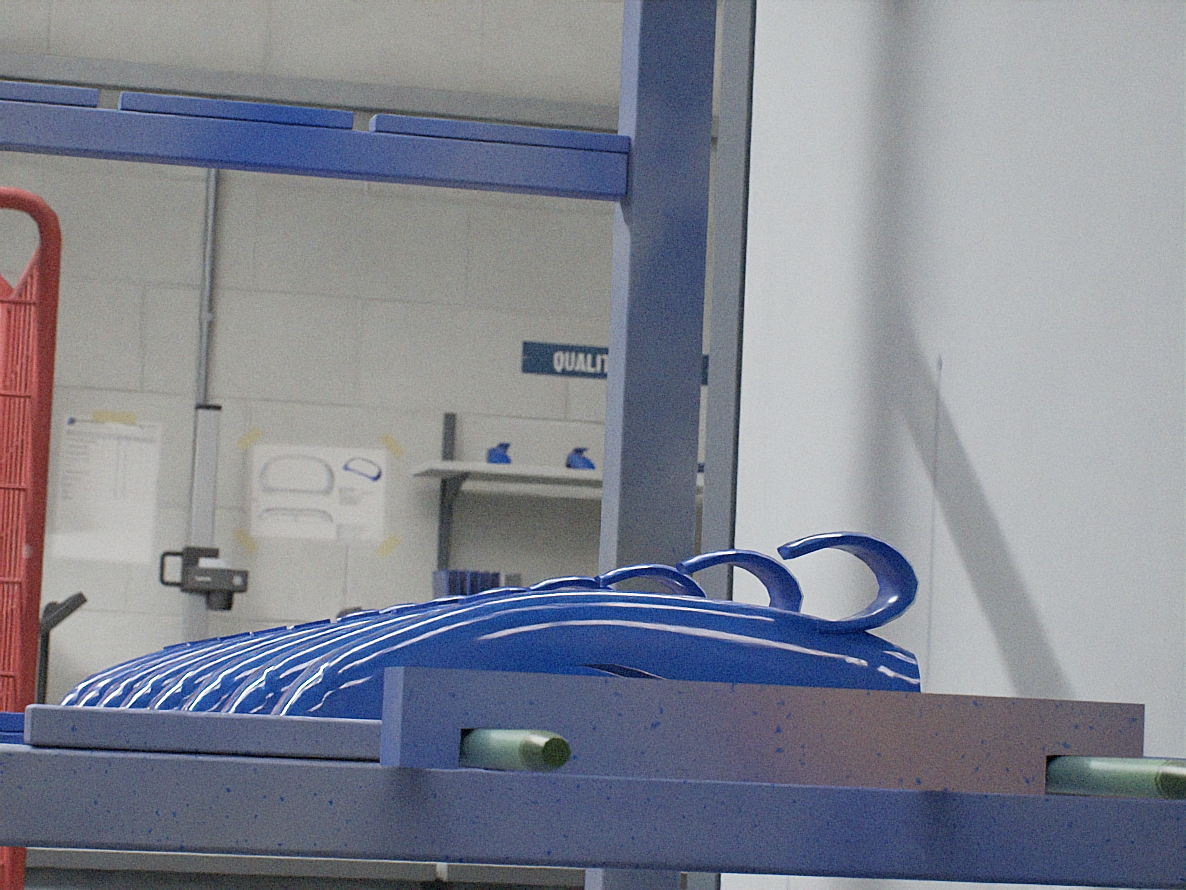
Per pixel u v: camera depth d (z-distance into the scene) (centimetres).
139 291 697.6
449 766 68.0
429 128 167.7
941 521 153.1
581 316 718.8
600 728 68.8
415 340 710.2
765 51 186.5
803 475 174.4
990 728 70.7
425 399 709.7
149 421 696.0
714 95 729.4
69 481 691.2
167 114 164.9
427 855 76.0
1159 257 130.4
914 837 78.6
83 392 693.4
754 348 184.8
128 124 164.3
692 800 77.5
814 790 78.2
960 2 155.1
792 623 86.9
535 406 715.0
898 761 70.2
